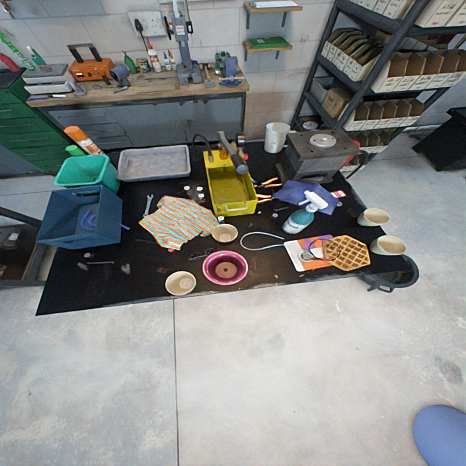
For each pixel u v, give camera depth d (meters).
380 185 1.909
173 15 1.006
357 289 1.380
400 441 0.978
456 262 1.475
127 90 1.241
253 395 1.082
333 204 0.734
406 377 1.113
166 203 0.748
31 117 1.383
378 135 1.692
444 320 1.266
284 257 0.632
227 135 1.648
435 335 1.222
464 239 1.578
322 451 0.964
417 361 1.152
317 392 1.084
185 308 1.331
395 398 1.065
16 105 1.289
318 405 1.055
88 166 0.782
